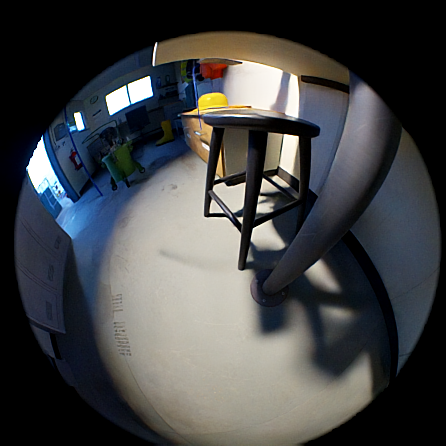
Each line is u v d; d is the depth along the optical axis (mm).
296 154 572
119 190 899
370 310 319
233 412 192
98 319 363
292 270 227
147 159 1218
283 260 249
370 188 60
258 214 623
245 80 416
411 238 131
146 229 616
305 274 459
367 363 167
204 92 876
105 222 691
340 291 402
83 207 910
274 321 383
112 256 542
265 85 363
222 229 586
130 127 1381
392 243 241
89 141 1129
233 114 155
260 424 133
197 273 488
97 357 247
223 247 540
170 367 301
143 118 1393
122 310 404
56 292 319
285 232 563
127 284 465
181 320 398
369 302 341
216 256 521
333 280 431
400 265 201
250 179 252
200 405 212
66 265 516
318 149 430
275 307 408
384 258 294
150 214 673
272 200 673
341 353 263
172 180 842
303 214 447
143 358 307
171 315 407
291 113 410
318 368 256
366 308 331
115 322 371
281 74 223
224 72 440
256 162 223
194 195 724
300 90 251
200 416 173
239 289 450
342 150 65
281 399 209
